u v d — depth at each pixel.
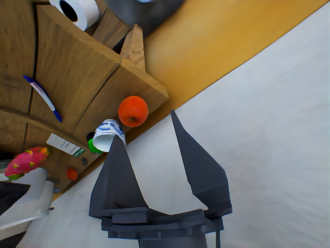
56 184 0.787
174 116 0.119
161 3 0.698
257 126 0.201
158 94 0.313
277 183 0.149
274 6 0.250
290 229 0.131
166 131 0.353
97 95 0.286
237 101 0.245
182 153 0.093
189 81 0.358
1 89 0.226
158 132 0.372
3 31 0.168
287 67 0.189
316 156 0.137
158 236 0.069
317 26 0.190
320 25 0.188
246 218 0.158
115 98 0.303
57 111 0.291
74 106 0.294
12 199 0.222
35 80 0.213
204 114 0.291
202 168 0.079
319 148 0.137
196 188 0.073
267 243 0.138
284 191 0.142
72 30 0.176
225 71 0.285
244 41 0.269
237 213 0.170
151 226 0.068
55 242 0.698
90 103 0.302
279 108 0.179
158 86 0.320
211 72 0.315
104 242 0.359
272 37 0.224
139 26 0.784
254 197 0.163
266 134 0.185
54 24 0.161
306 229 0.127
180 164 0.288
